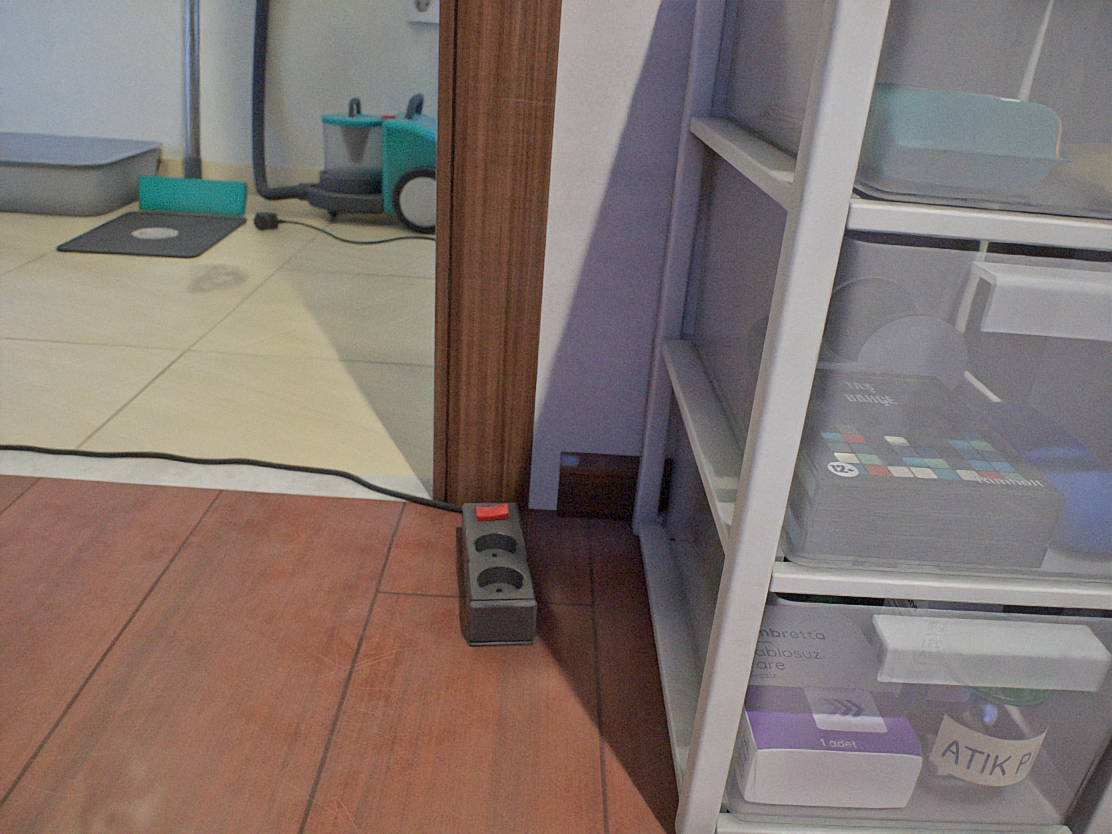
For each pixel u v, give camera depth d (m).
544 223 0.766
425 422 1.070
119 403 1.057
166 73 2.122
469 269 0.778
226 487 0.891
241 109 2.158
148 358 1.194
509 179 0.745
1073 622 0.704
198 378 1.144
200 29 2.079
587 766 0.591
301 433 1.019
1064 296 0.801
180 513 0.842
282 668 0.656
